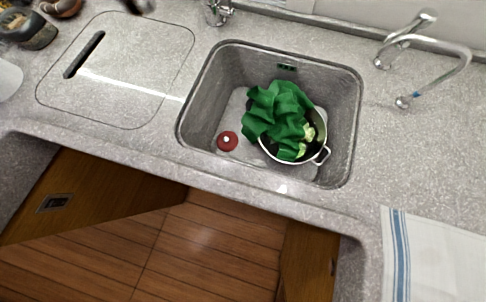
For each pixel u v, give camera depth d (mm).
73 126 357
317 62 429
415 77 402
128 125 359
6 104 371
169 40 431
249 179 326
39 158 380
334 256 387
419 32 407
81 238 1092
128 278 1028
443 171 334
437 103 381
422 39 239
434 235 298
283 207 284
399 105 373
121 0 172
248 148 552
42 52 415
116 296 1001
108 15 456
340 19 431
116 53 417
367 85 394
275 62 461
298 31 444
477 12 341
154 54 417
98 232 1103
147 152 340
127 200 678
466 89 393
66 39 429
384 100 382
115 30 440
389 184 326
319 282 424
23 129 322
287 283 704
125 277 1030
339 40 435
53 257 1058
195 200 1168
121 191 638
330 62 418
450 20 367
